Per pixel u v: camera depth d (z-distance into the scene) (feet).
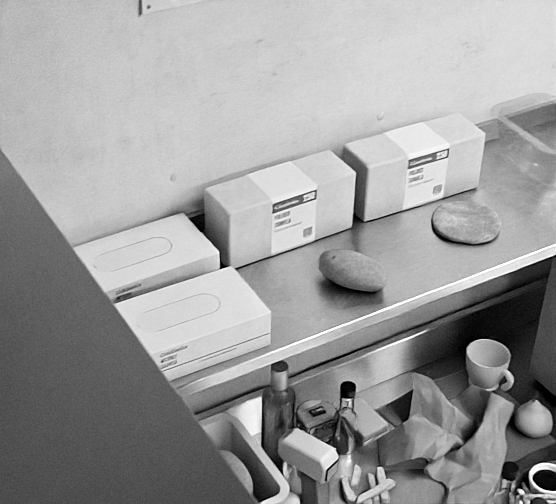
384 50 6.375
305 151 6.482
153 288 5.748
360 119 6.568
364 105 6.525
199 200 6.270
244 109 6.086
